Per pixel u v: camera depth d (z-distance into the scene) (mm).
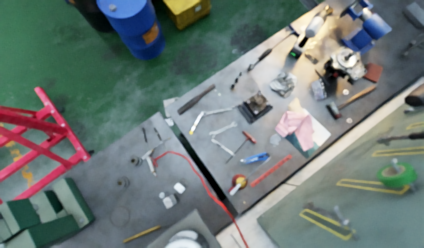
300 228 558
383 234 369
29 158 1781
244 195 1064
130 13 1543
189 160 1087
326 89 1176
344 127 1137
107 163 1085
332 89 1177
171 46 2136
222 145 1110
